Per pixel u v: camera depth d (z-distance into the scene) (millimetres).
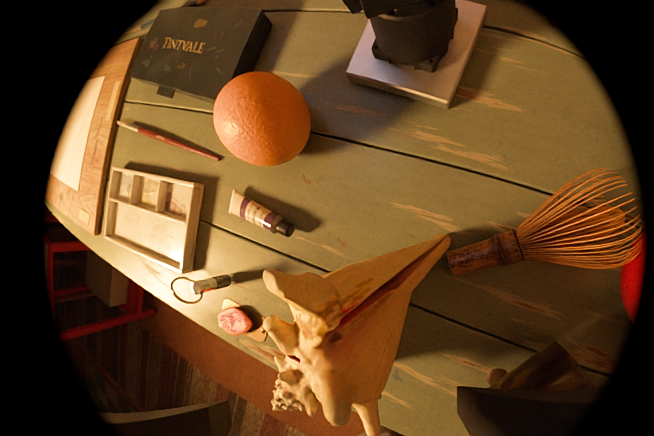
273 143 193
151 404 1542
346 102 232
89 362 1830
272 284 126
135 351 1554
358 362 143
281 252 265
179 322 1396
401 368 226
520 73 185
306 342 146
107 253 359
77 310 1829
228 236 279
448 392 214
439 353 215
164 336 1447
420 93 198
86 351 1836
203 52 253
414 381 223
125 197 328
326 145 239
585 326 178
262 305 269
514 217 193
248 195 269
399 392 227
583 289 178
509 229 195
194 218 282
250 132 185
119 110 338
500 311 199
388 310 170
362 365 144
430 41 165
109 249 356
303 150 247
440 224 211
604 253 161
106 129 339
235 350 1274
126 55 326
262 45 253
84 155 364
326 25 234
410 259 169
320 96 239
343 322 155
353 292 146
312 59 240
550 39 174
